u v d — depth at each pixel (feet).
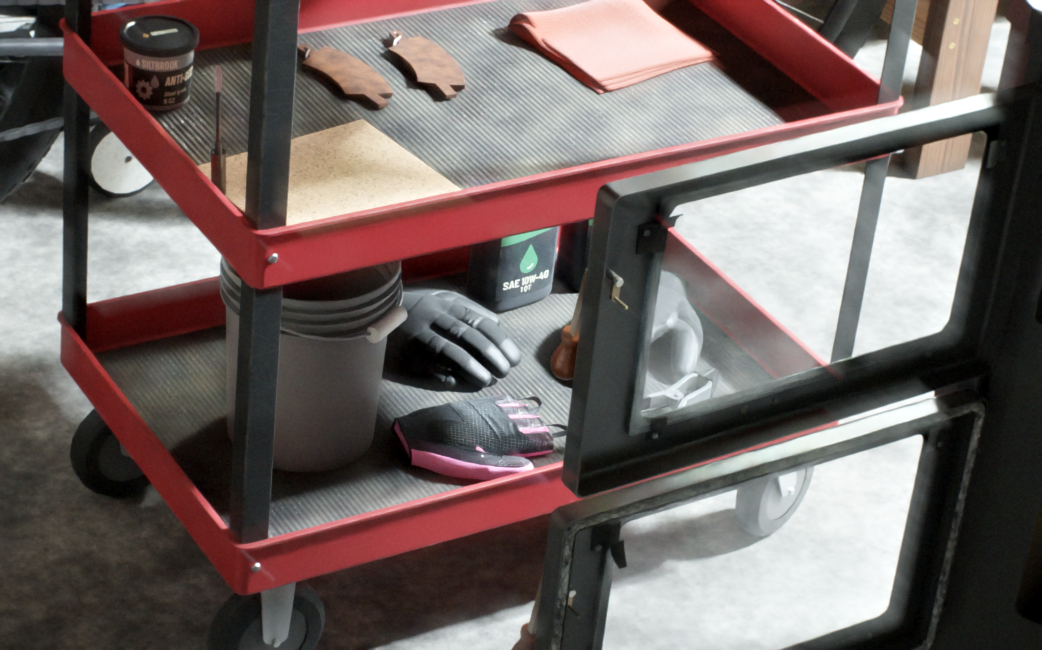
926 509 7.961
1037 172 7.348
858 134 6.897
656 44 9.641
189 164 8.271
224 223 8.155
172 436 9.367
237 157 8.708
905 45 8.968
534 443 9.427
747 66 9.615
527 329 10.157
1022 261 7.595
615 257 6.717
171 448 9.307
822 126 8.945
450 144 8.929
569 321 10.232
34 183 11.768
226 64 9.257
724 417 7.249
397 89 9.219
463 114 9.112
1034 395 7.758
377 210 8.144
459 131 9.010
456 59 9.447
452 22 9.688
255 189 7.936
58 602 9.392
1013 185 7.429
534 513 9.178
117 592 9.469
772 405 7.334
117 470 9.837
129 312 9.762
